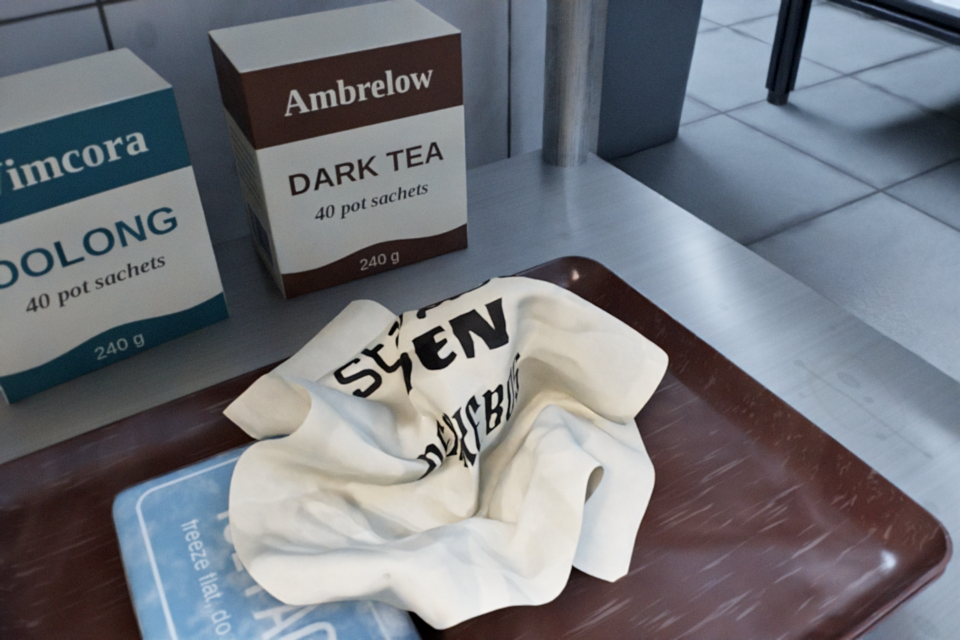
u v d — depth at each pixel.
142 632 0.308
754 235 1.036
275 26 0.495
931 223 1.057
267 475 0.329
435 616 0.274
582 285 0.514
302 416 0.362
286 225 0.501
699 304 0.523
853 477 0.381
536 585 0.299
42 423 0.445
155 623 0.304
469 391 0.354
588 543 0.363
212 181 0.610
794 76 1.327
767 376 0.469
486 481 0.392
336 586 0.284
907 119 1.306
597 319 0.372
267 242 0.524
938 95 1.383
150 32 0.534
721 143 1.240
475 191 0.642
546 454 0.323
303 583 0.285
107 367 0.481
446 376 0.349
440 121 0.512
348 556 0.285
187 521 0.340
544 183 0.651
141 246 0.458
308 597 0.287
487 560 0.298
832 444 0.390
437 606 0.274
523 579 0.300
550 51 0.622
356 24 0.496
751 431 0.419
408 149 0.512
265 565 0.291
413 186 0.528
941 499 0.398
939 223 1.057
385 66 0.476
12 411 0.452
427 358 0.355
